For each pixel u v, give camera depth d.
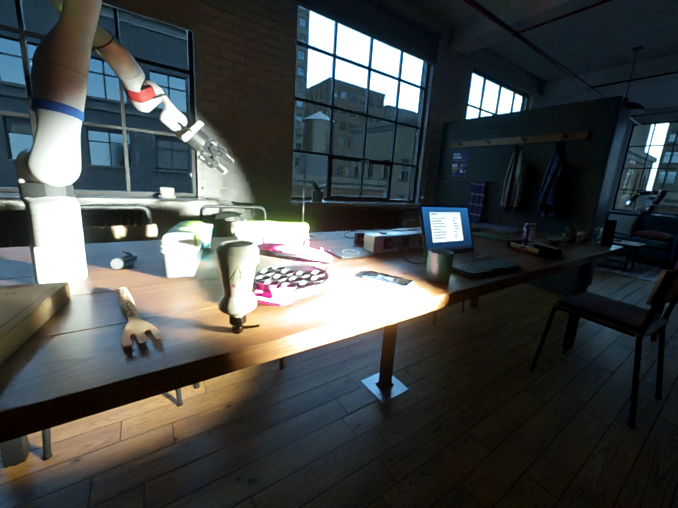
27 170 0.627
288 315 0.623
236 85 2.576
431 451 1.138
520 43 4.222
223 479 0.979
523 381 1.603
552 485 1.038
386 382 1.462
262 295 0.646
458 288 0.868
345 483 0.995
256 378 1.477
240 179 2.751
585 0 2.828
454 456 1.124
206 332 0.534
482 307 2.582
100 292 0.670
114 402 0.400
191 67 2.426
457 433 1.230
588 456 1.166
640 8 3.274
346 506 0.925
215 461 1.038
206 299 0.672
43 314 0.523
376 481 1.009
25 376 0.395
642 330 1.297
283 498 0.934
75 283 0.709
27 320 0.476
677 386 1.655
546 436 1.248
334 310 0.662
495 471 1.075
